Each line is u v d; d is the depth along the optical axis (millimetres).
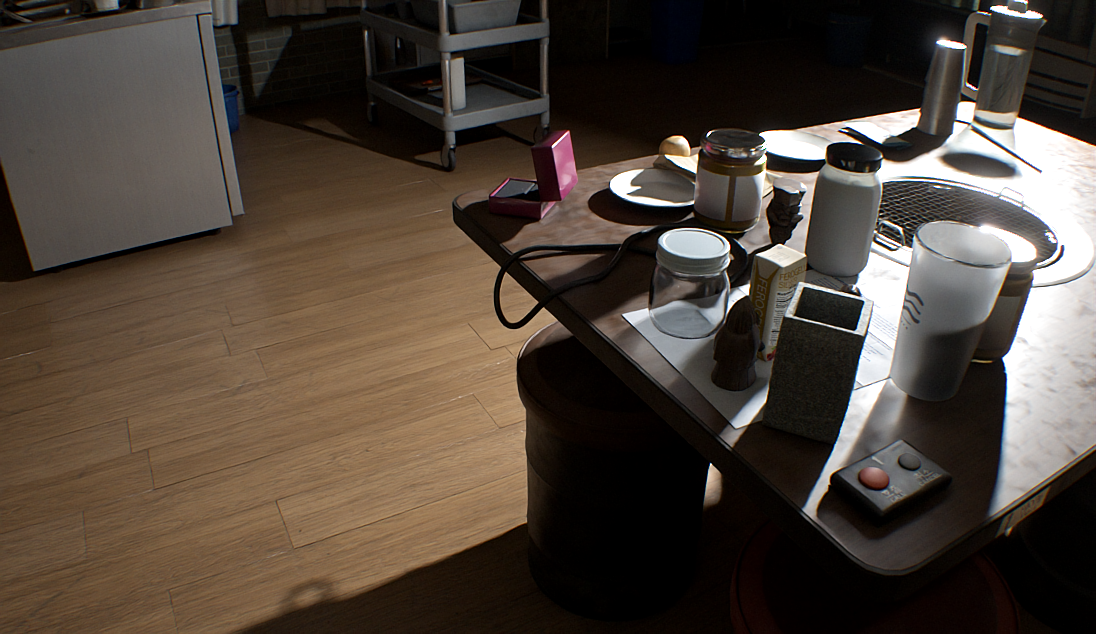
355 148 3475
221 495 1636
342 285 2413
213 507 1604
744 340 719
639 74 4532
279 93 4026
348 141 3558
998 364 772
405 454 1757
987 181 1202
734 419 704
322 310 2288
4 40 2073
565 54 4698
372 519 1586
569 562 1331
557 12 4546
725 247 786
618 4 5036
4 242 2727
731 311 723
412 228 2756
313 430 1825
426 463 1732
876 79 4571
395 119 3825
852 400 726
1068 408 706
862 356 787
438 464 1729
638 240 1014
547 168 1023
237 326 2214
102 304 2325
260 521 1574
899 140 1328
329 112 3953
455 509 1613
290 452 1758
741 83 4393
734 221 1011
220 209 2651
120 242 2529
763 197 1135
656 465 1194
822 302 676
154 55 2321
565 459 1221
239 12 3741
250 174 3232
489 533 1556
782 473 644
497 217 1075
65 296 2370
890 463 629
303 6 3775
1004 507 599
